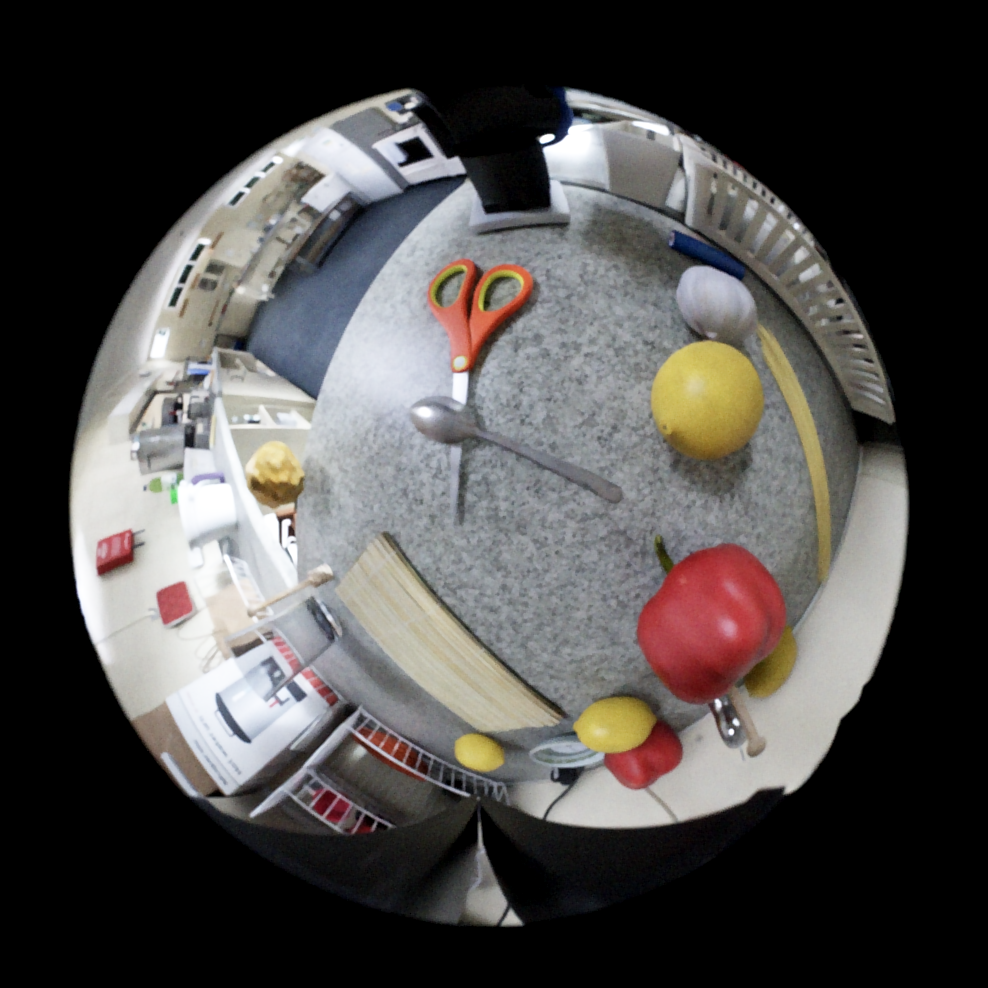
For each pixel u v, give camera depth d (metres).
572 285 0.090
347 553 0.185
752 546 0.080
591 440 0.109
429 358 0.127
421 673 0.177
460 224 0.093
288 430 0.802
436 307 0.111
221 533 0.344
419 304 0.120
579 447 0.111
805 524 0.053
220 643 0.251
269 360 1.684
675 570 0.078
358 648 0.225
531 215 0.069
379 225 0.894
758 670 0.055
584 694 0.138
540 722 0.145
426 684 0.181
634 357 0.091
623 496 0.109
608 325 0.091
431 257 0.108
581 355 0.100
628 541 0.111
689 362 0.050
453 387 0.126
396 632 0.173
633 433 0.101
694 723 0.103
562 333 0.100
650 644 0.076
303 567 0.231
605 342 0.094
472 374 0.121
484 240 0.094
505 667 0.151
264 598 0.398
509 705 0.150
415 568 0.160
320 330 1.279
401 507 0.153
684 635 0.060
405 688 0.213
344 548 0.185
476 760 0.147
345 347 0.147
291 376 1.494
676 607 0.068
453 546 0.146
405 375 0.134
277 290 1.586
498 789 0.241
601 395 0.102
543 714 0.141
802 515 0.054
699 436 0.056
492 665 0.148
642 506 0.106
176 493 0.306
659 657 0.068
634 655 0.120
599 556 0.118
